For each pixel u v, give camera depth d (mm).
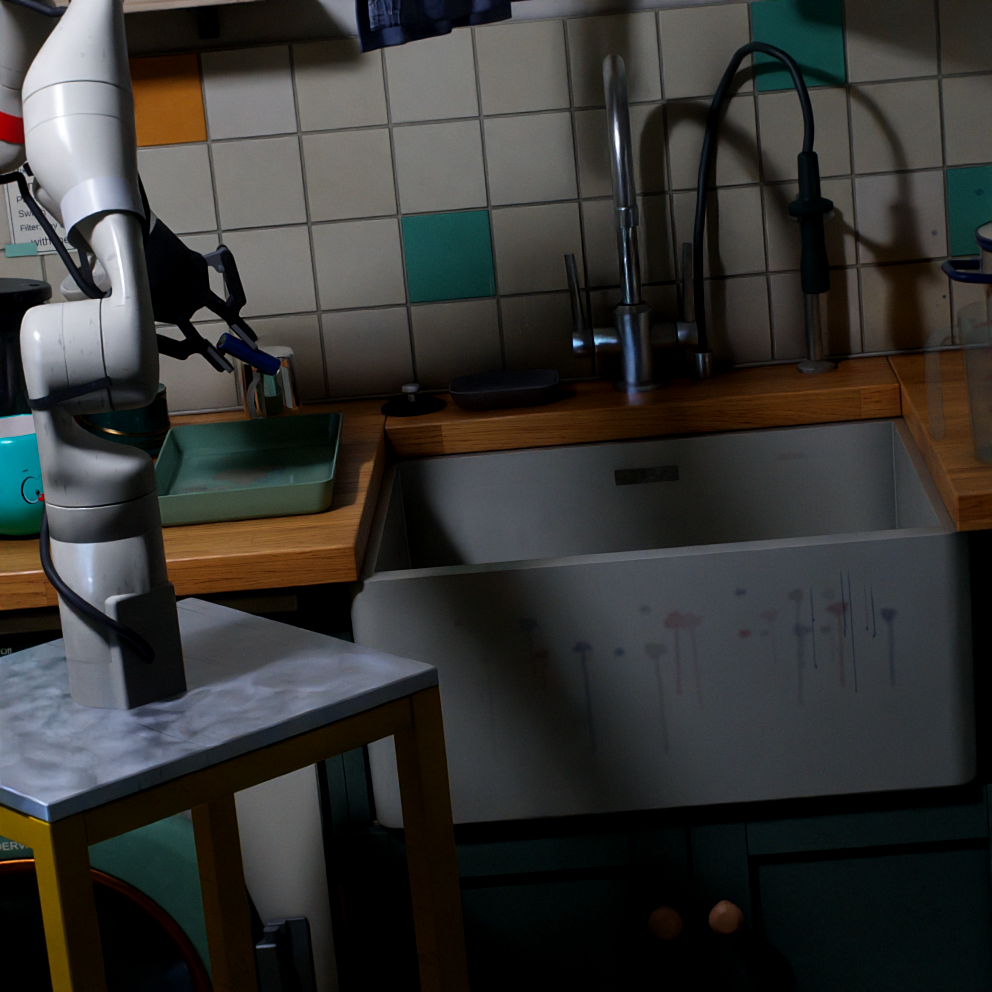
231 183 3353
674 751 2879
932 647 2844
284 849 2947
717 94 3302
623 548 3292
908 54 3298
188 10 3163
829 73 3305
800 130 3323
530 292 3378
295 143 3340
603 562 2828
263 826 2941
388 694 2439
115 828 2281
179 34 3321
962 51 3296
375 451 3171
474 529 3290
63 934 2264
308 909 2963
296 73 3320
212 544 2870
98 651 2430
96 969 2286
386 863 2933
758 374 3354
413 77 3318
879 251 3357
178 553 2849
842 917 2945
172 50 3326
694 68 3308
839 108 3316
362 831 2932
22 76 2694
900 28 3291
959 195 3338
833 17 3289
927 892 2936
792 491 3271
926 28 3290
